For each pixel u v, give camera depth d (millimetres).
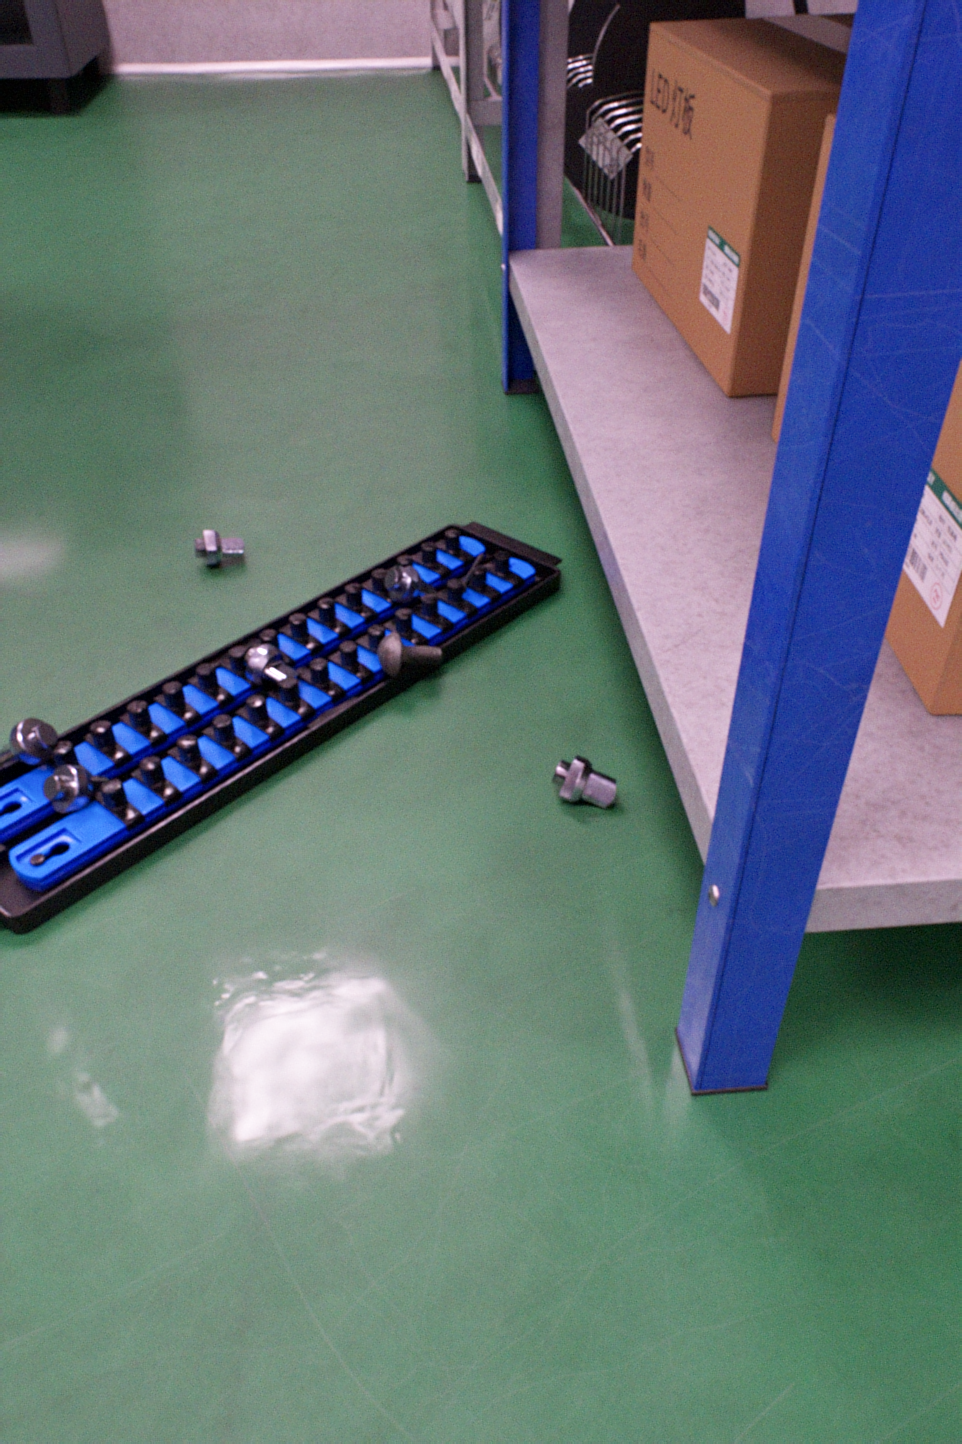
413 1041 556
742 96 751
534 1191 494
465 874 645
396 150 2099
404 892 634
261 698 724
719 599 615
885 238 281
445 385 1218
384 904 627
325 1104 529
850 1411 427
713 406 820
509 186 1094
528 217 1114
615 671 799
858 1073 539
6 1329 454
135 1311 458
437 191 1863
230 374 1250
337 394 1203
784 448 346
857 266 285
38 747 684
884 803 485
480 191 1859
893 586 349
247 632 845
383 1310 456
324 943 606
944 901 460
